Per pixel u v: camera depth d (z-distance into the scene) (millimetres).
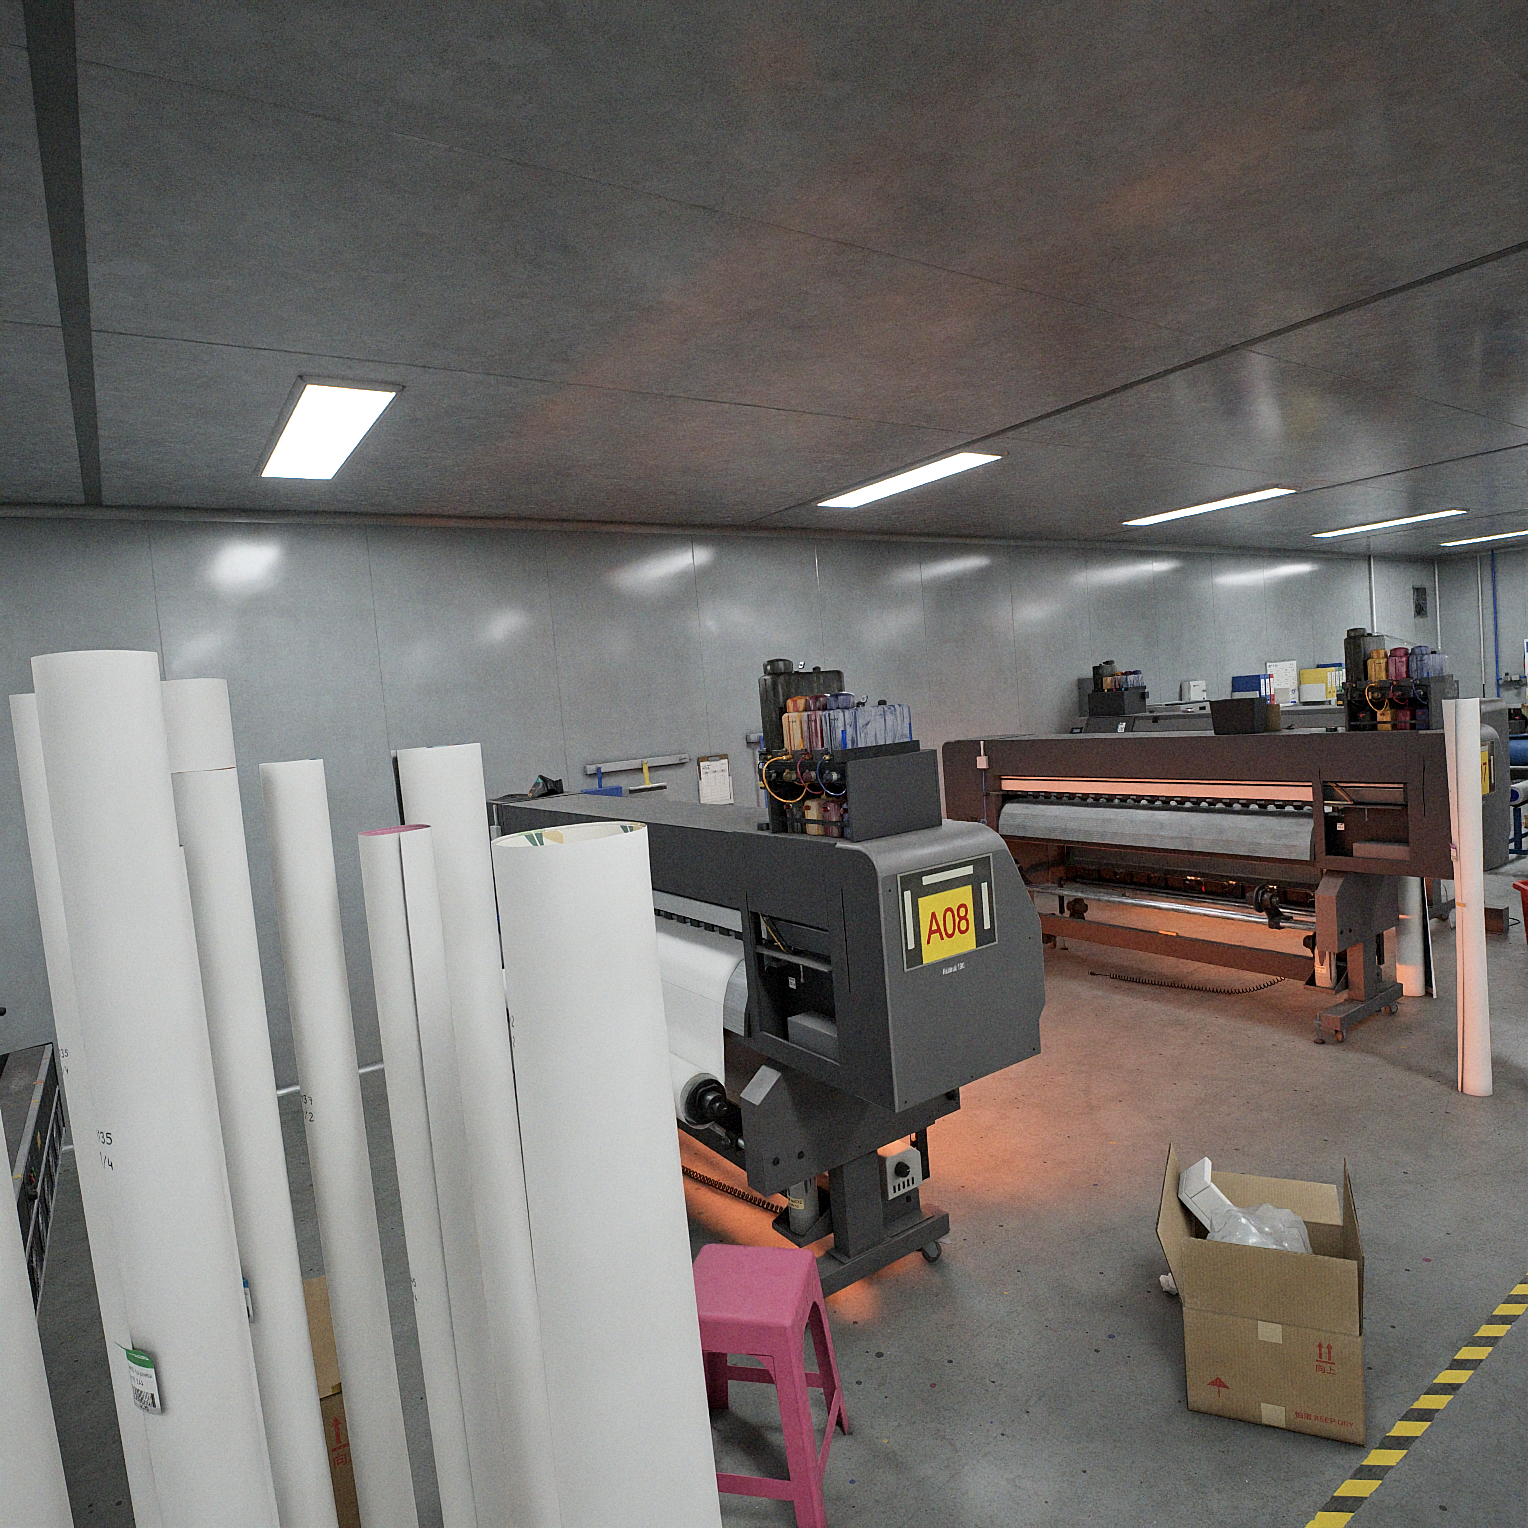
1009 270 2639
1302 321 3206
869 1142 2685
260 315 2506
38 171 1786
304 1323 1216
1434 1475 1940
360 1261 1283
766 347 3074
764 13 1558
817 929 2420
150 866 862
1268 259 2688
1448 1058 3950
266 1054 1187
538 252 2311
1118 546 8428
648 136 1876
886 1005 2108
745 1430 2258
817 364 3272
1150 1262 2772
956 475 5189
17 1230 910
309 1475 1200
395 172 1918
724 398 3553
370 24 1500
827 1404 2267
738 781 6209
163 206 1952
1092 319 3054
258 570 4636
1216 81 1835
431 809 1378
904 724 2267
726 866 2612
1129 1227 2961
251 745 4625
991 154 2042
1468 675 12023
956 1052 2223
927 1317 2619
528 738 5414
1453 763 3544
